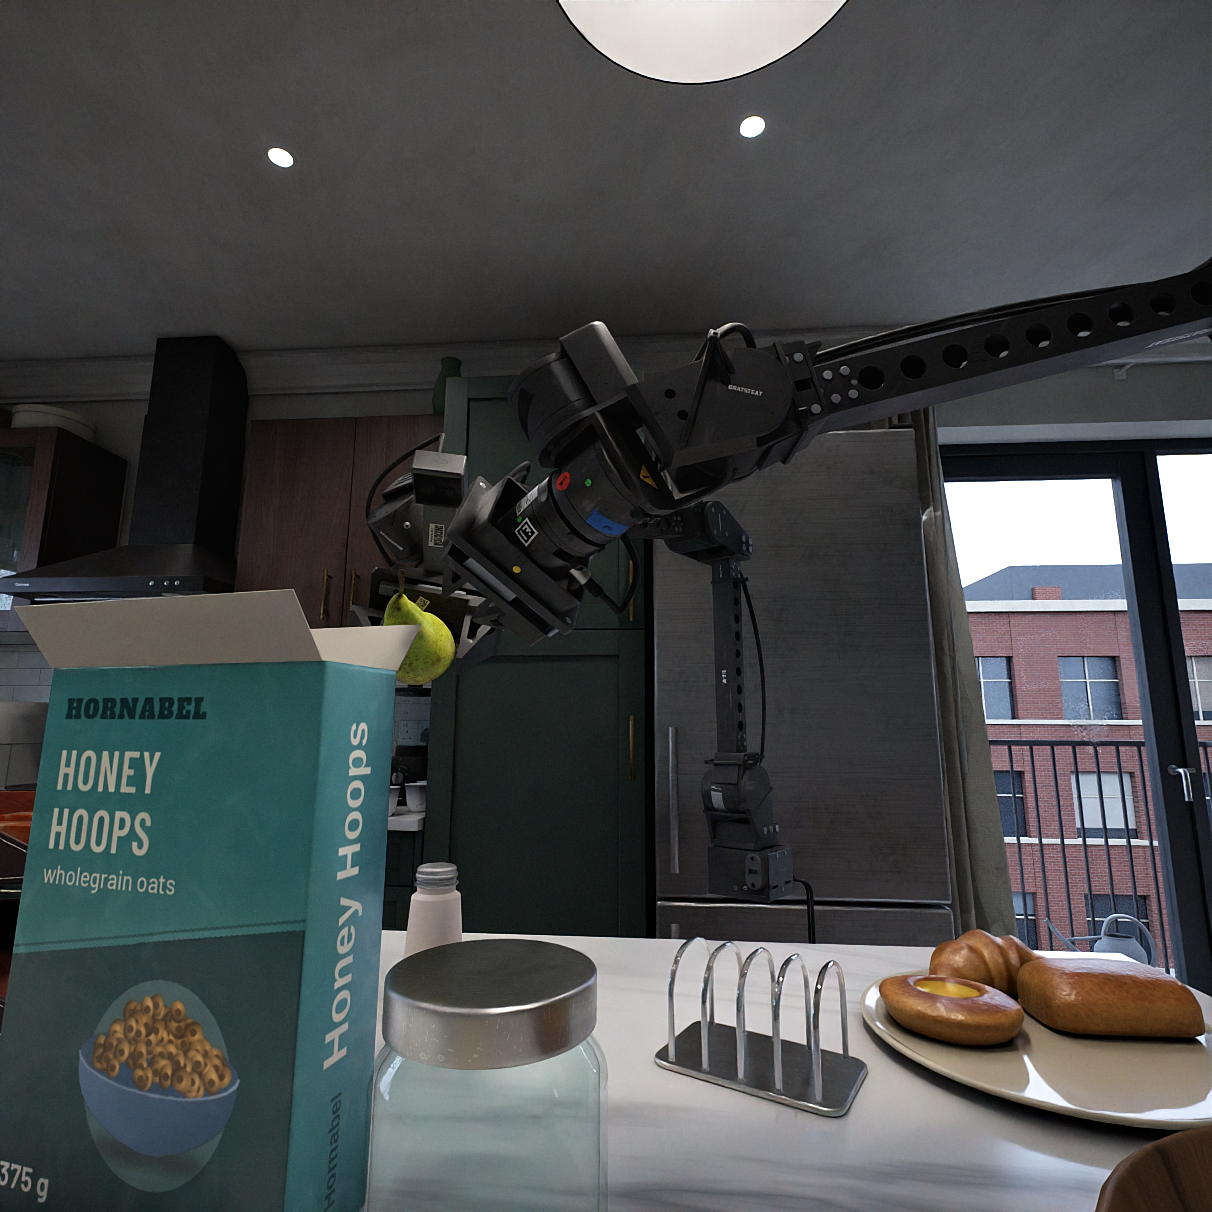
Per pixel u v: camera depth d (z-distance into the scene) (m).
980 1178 0.371
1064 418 2.502
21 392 2.857
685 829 1.702
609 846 1.821
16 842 0.546
